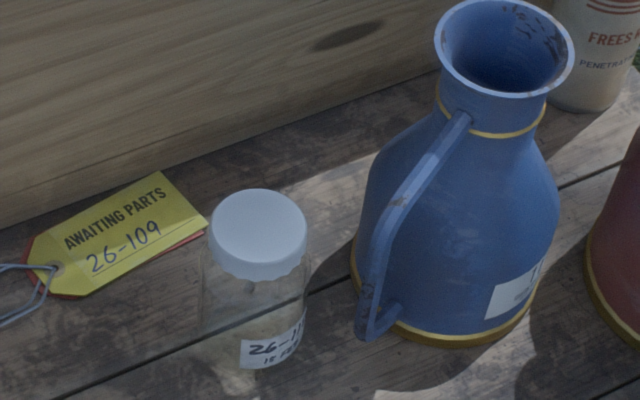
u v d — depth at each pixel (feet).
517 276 2.675
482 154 2.485
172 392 2.713
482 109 2.396
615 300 2.839
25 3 2.459
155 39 2.707
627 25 3.026
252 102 3.022
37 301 2.817
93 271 2.853
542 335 2.866
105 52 2.662
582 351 2.850
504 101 2.361
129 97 2.798
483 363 2.813
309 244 2.960
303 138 3.140
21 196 2.860
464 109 2.419
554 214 2.690
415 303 2.730
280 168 3.081
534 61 2.493
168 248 2.914
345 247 2.964
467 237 2.583
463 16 2.454
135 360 2.752
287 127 3.156
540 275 2.959
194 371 2.746
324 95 3.141
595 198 3.102
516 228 2.599
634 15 3.006
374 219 2.679
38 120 2.710
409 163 2.610
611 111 3.270
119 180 2.989
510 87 2.584
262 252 2.457
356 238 2.919
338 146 3.134
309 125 3.165
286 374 2.759
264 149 3.111
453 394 2.763
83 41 2.608
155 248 2.902
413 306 2.741
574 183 3.146
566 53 2.405
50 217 2.947
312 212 3.014
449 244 2.593
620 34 3.045
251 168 3.074
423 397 2.753
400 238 2.632
